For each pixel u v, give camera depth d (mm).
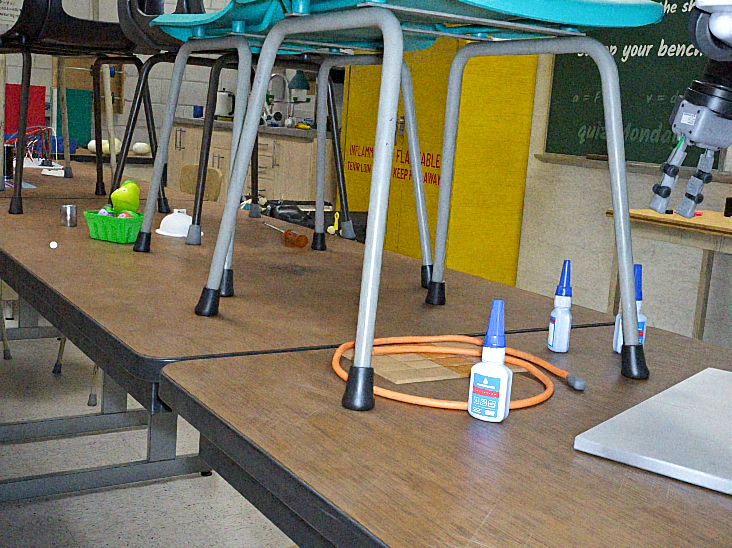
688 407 892
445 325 1237
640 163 4035
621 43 4115
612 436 790
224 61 1818
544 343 1174
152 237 1849
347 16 939
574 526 634
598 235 4279
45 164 3426
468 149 4447
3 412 2951
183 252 1690
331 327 1177
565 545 604
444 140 1289
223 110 6996
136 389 1093
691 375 1067
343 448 751
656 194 1086
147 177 4378
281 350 1053
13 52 2150
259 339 1089
